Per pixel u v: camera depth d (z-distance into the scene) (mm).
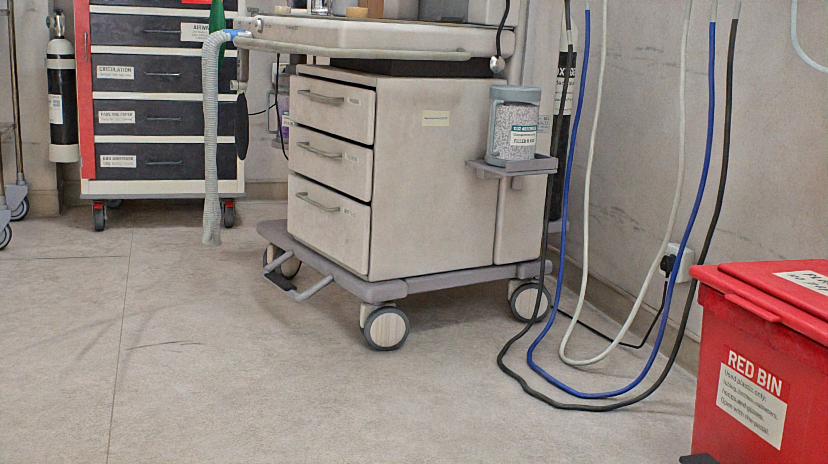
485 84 2163
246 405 1842
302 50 1900
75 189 3536
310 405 1861
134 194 3158
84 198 3103
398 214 2115
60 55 3027
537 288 2424
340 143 2138
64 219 3311
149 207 3586
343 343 2224
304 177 2459
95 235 3109
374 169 2046
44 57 3184
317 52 1836
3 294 2433
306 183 2335
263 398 1881
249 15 3559
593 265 2631
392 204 2097
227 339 2204
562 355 2193
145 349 2108
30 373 1930
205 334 2229
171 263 2825
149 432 1698
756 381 1363
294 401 1875
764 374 1343
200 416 1779
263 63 3631
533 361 2176
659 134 2260
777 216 1826
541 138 2298
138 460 1590
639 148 2358
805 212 1743
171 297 2496
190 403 1835
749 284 1400
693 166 2117
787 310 1279
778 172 1819
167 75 3044
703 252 1800
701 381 1513
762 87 1860
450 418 1838
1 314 2278
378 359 2133
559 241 2855
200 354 2098
